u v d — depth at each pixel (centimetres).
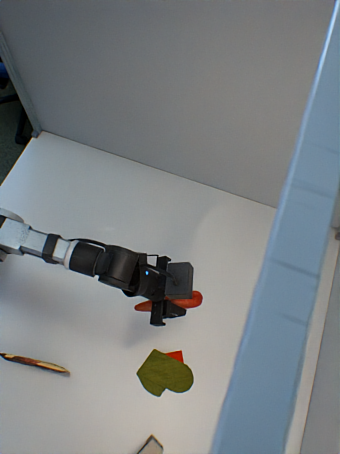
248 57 73.2
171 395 93.8
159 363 96.2
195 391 94.4
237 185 113.5
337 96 29.9
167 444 89.4
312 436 86.3
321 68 31.2
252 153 98.0
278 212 26.0
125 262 66.3
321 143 27.9
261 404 20.5
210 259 109.2
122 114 103.1
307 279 23.5
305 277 23.6
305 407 93.8
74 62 91.9
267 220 115.1
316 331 101.7
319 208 25.7
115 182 118.7
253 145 95.2
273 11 63.7
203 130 97.0
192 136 100.7
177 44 76.5
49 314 101.0
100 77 93.3
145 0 70.4
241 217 115.2
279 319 22.4
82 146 124.0
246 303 104.2
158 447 83.3
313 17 62.2
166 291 69.7
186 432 90.6
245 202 117.4
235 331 100.9
